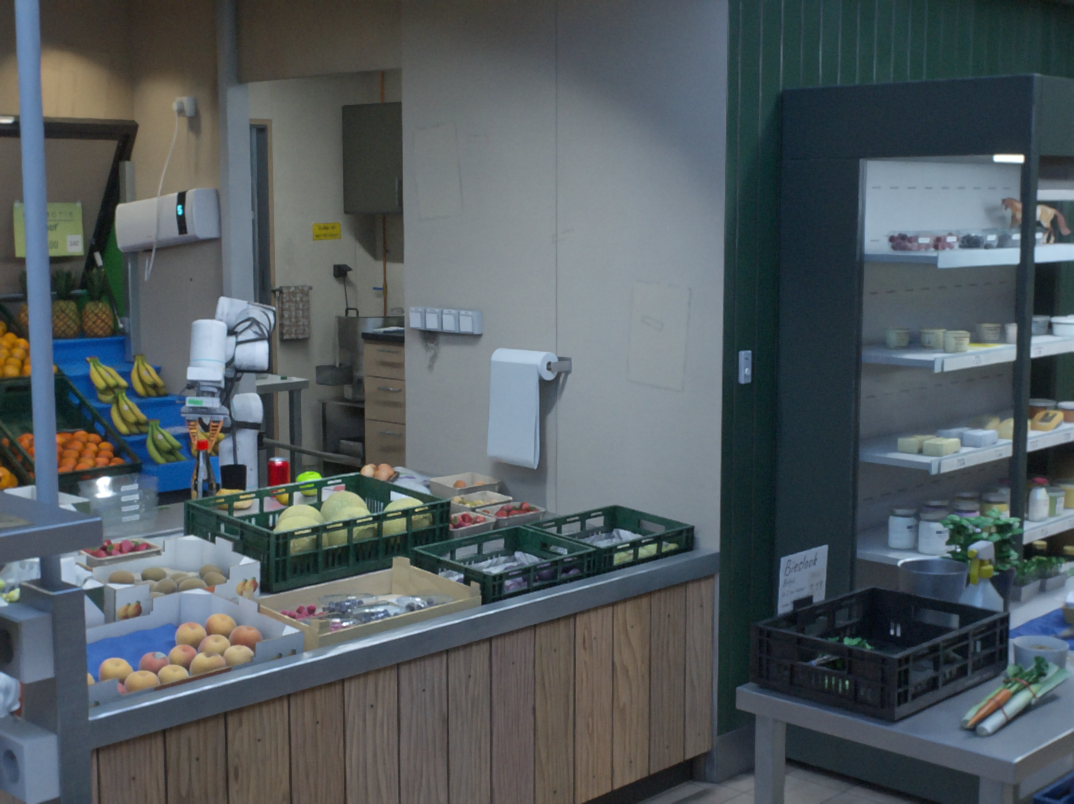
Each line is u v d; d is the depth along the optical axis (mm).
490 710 3816
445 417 5147
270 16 5599
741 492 4451
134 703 3081
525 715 3900
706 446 4399
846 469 4375
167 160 5974
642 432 4559
